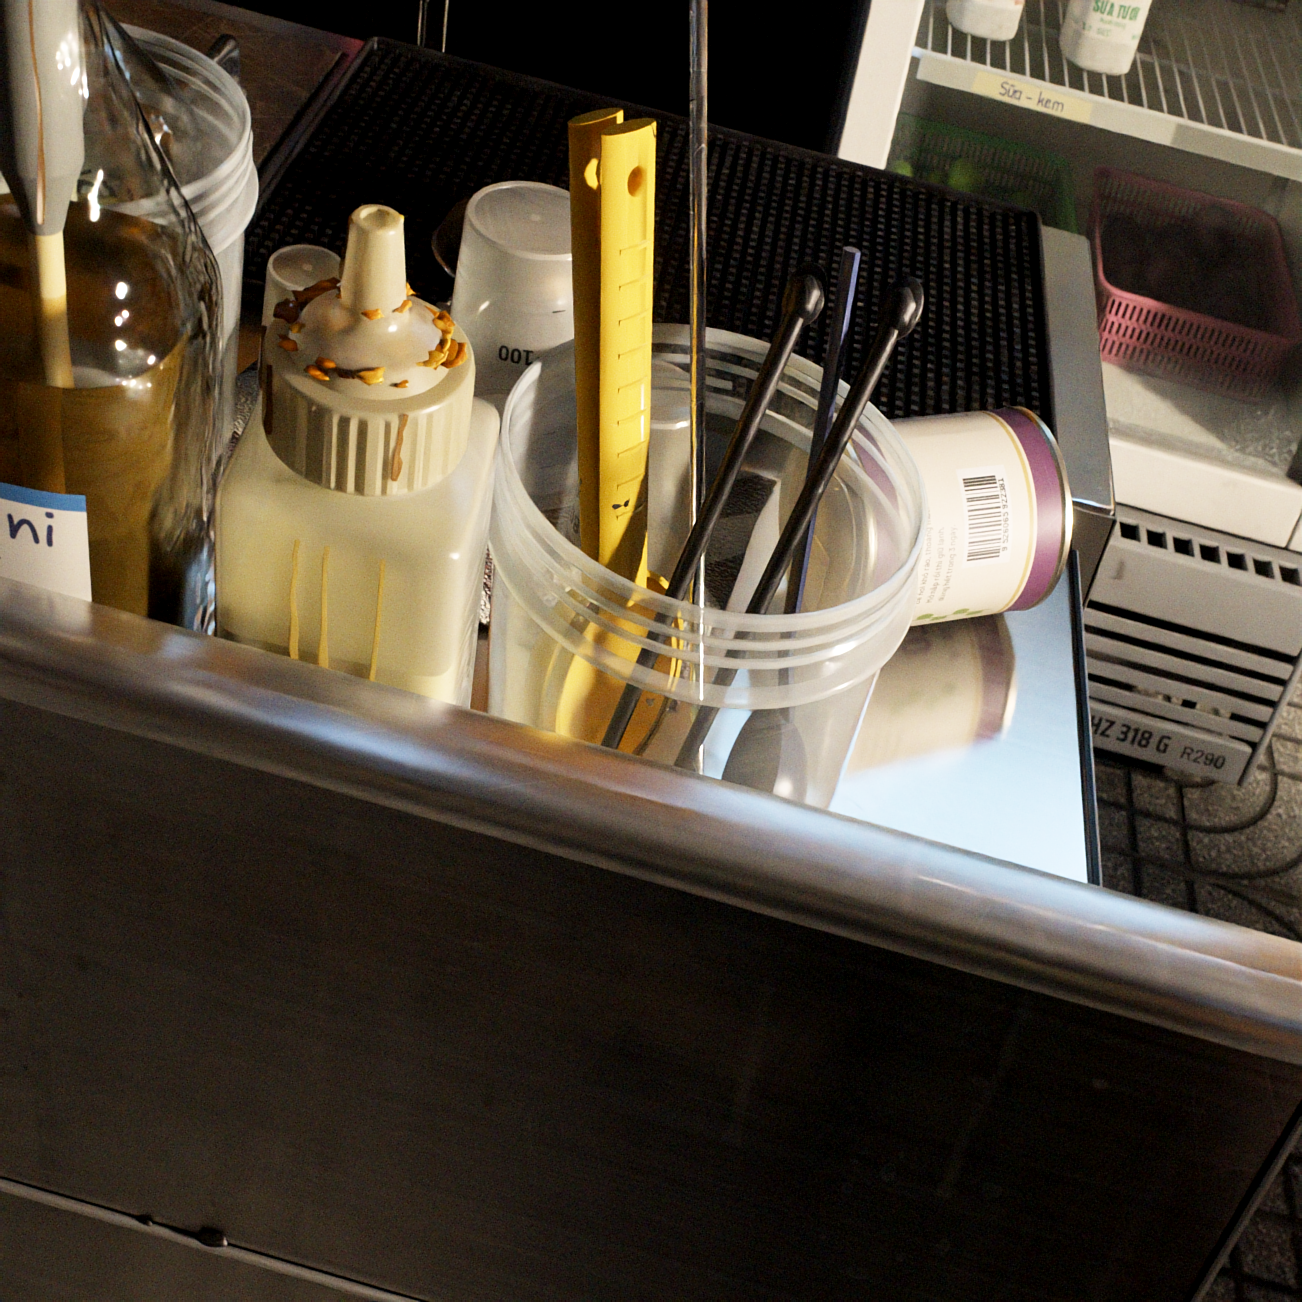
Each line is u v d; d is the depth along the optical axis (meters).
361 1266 0.492
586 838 0.376
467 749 0.382
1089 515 0.778
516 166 0.898
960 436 0.651
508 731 0.388
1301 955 0.383
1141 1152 0.404
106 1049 0.455
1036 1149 0.410
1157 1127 0.398
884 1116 0.413
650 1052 0.416
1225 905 1.855
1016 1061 0.394
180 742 0.382
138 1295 0.519
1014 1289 0.442
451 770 0.377
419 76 0.944
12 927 0.434
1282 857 1.927
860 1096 0.411
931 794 0.619
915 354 0.822
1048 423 0.801
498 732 0.387
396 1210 0.473
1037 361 0.853
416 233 0.822
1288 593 1.759
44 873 0.419
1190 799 1.970
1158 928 0.381
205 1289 0.510
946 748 0.639
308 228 0.816
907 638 0.682
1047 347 0.849
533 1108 0.436
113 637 0.387
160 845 0.406
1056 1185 0.416
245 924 0.416
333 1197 0.475
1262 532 1.781
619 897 0.388
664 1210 0.450
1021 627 0.701
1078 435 0.818
